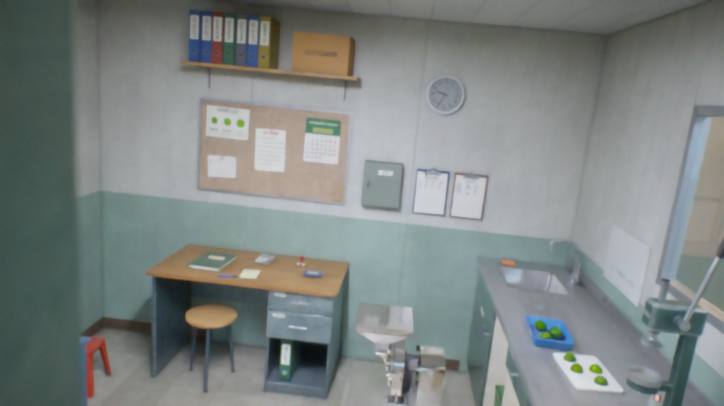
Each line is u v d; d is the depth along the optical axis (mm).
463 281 3716
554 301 2927
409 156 3564
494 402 2976
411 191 3613
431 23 3377
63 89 319
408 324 2467
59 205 327
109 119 3680
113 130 3694
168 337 3548
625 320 2610
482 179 3535
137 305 3960
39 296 318
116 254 3888
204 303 3912
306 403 3284
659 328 1640
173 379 3410
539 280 3470
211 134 3628
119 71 3604
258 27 3238
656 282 2362
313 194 3659
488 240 3640
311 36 3233
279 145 3606
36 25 292
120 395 3190
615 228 2848
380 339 2484
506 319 2615
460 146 3523
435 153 3546
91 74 3538
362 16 3402
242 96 3572
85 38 3434
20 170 292
